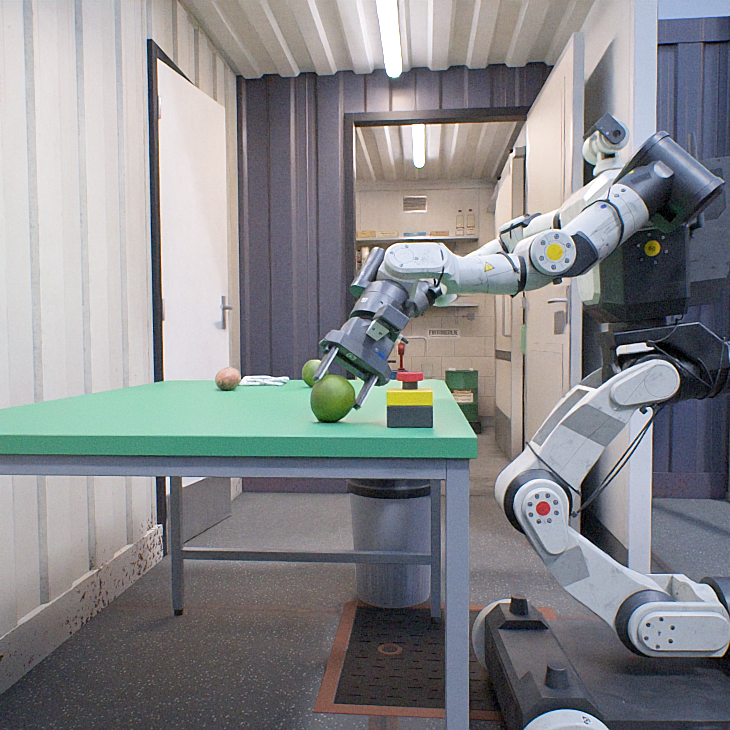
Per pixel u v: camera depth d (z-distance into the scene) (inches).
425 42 134.53
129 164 96.60
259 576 99.64
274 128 150.52
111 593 90.25
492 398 265.55
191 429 38.69
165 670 71.51
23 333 72.21
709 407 145.13
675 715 50.30
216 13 120.19
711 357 54.67
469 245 263.66
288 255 151.54
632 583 56.19
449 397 58.33
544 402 127.11
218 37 129.75
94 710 63.88
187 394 63.39
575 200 56.32
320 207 150.36
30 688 67.99
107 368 89.77
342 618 84.21
